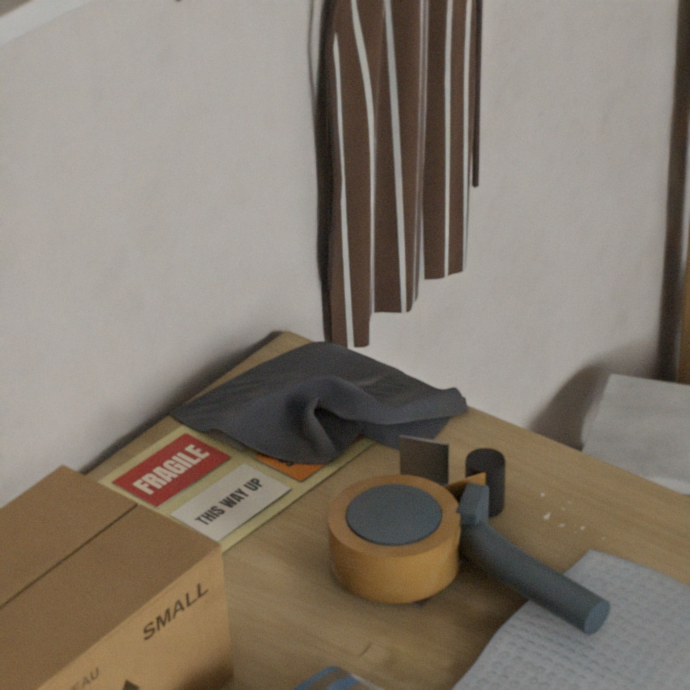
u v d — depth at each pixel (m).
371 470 1.686
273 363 1.820
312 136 1.816
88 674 1.330
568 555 1.584
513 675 1.466
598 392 2.511
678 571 1.561
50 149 1.539
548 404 2.406
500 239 2.167
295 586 1.567
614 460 2.259
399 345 2.072
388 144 1.889
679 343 2.669
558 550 1.590
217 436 1.729
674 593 1.533
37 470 1.664
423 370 2.131
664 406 2.341
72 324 1.635
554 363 2.380
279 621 1.533
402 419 1.725
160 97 1.624
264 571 1.583
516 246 2.202
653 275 2.524
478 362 2.224
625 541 1.595
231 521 1.632
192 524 1.630
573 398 2.457
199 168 1.699
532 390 2.357
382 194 1.921
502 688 1.456
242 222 1.776
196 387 1.808
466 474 1.606
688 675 1.452
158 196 1.668
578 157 2.248
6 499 1.643
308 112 1.798
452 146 1.963
